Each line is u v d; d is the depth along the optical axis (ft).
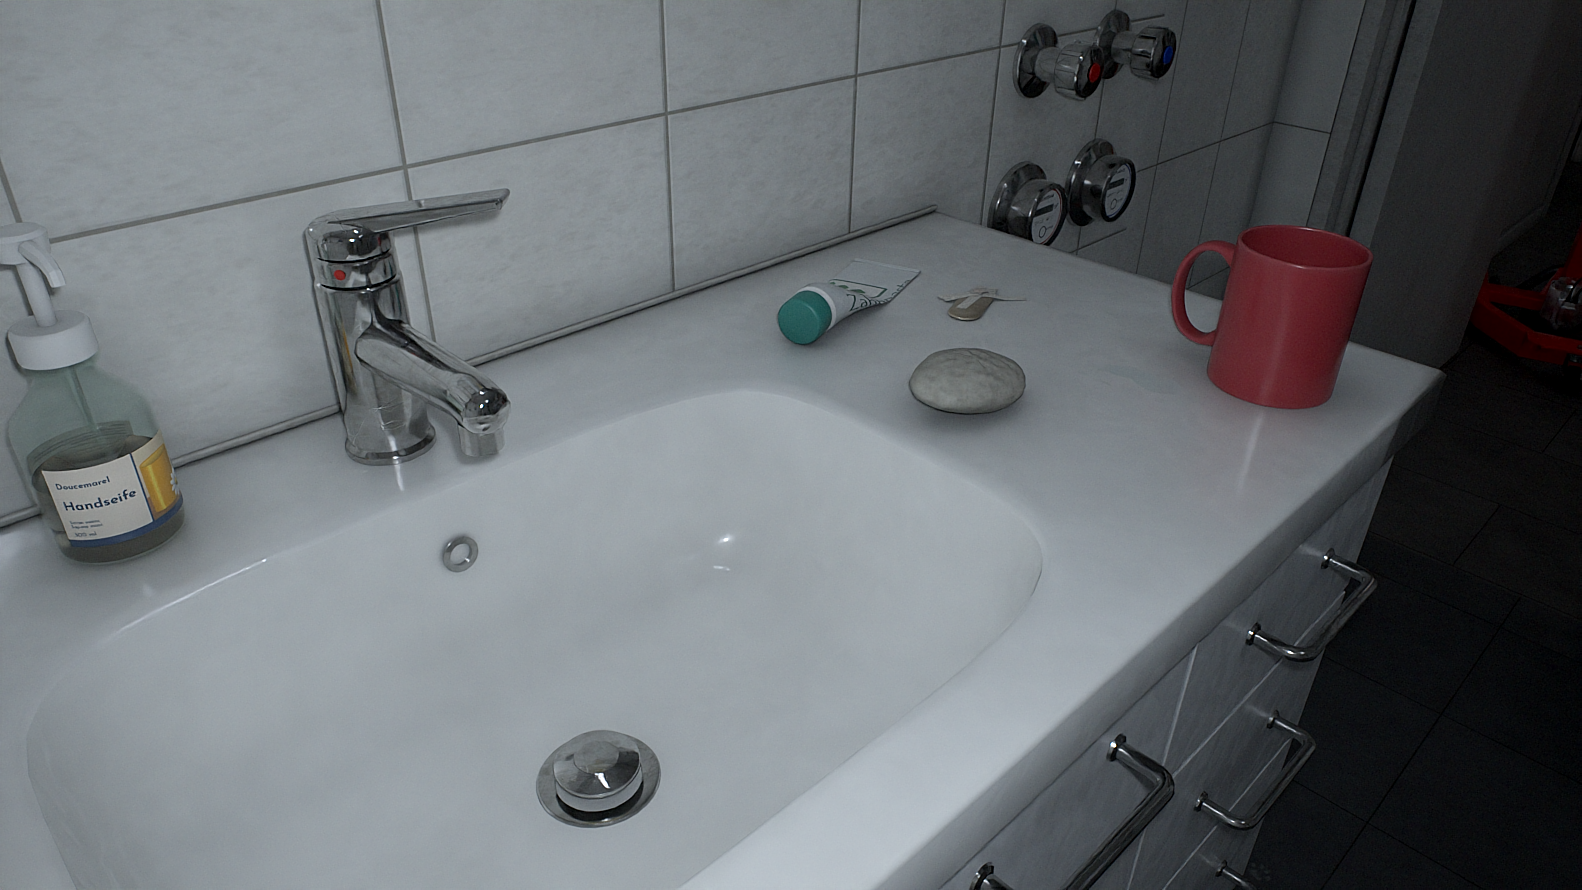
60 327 1.595
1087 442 2.134
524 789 1.891
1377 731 5.317
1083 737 1.577
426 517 1.958
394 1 1.967
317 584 1.844
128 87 1.720
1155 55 3.556
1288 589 2.339
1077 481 2.009
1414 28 5.650
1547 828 4.808
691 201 2.658
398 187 2.109
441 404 1.725
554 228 2.404
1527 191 11.409
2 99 1.608
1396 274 6.830
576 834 1.810
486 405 1.679
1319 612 2.671
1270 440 2.154
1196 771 2.379
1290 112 5.860
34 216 1.696
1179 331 2.604
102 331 1.830
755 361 2.421
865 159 3.055
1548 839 4.755
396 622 1.976
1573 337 9.199
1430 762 5.144
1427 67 5.731
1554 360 8.842
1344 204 5.987
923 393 2.136
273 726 1.844
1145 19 3.833
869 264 2.933
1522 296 9.566
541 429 2.141
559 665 2.147
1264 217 6.169
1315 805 4.910
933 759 1.413
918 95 3.112
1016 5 3.276
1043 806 1.713
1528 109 7.695
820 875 1.255
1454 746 5.236
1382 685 5.603
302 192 1.981
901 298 2.748
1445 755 5.184
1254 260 2.179
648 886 1.721
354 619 1.915
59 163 1.692
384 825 1.812
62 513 1.665
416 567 1.974
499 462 2.043
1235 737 2.531
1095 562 1.792
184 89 1.779
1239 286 2.232
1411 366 2.461
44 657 1.546
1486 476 7.426
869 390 2.309
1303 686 2.896
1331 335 2.184
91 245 1.769
